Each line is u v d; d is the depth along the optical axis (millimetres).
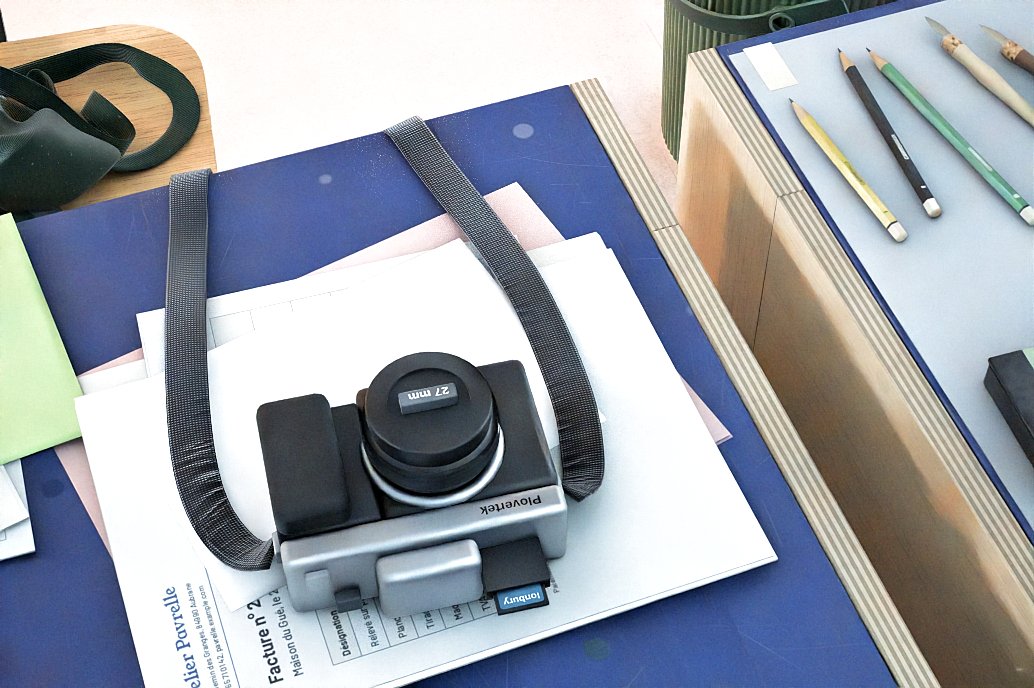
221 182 977
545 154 989
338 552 759
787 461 852
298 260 939
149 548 812
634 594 794
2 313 908
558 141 995
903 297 916
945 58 1035
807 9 1730
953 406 872
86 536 828
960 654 894
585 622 785
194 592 797
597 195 968
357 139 998
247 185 975
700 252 1123
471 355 884
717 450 844
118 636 793
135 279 931
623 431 852
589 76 2145
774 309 1019
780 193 968
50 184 1318
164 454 846
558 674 778
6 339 897
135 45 1522
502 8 2229
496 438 777
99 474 839
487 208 952
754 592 804
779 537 823
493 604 791
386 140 997
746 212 1020
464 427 755
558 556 802
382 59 2169
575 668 780
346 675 769
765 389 880
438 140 997
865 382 916
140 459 845
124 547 813
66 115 1398
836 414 969
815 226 952
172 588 798
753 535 813
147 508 826
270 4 2238
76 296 924
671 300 918
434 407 762
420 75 2149
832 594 803
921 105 1001
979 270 928
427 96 2125
